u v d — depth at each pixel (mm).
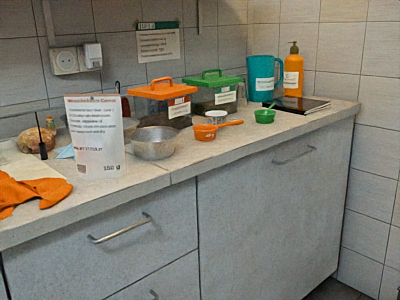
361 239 1662
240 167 1081
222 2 1656
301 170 1314
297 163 1285
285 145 1210
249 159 1100
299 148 1271
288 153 1233
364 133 1531
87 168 847
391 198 1513
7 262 690
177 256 992
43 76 1220
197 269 1060
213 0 1620
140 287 928
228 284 1180
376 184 1546
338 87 1566
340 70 1541
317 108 1344
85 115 824
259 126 1204
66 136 1176
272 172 1196
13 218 691
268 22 1746
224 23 1694
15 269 703
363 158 1561
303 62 1542
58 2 1198
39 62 1202
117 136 827
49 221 704
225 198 1069
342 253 1757
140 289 930
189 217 987
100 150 829
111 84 1389
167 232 946
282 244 1347
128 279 896
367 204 1599
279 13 1690
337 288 1766
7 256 687
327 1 1510
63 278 776
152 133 1040
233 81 1308
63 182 831
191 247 1021
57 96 1266
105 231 819
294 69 1532
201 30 1601
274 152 1178
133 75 1443
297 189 1326
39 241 722
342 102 1479
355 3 1429
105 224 814
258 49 1828
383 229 1572
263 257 1282
